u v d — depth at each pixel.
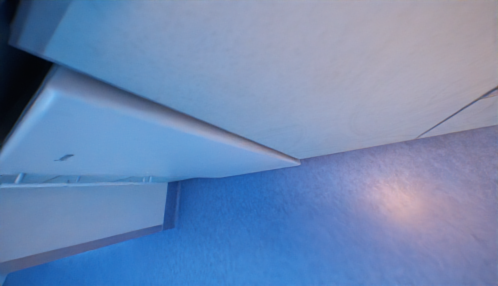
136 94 0.172
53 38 0.108
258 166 0.673
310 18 0.112
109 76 0.145
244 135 0.336
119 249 1.340
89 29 0.105
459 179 0.529
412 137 0.514
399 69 0.176
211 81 0.164
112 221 0.841
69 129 0.193
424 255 0.508
